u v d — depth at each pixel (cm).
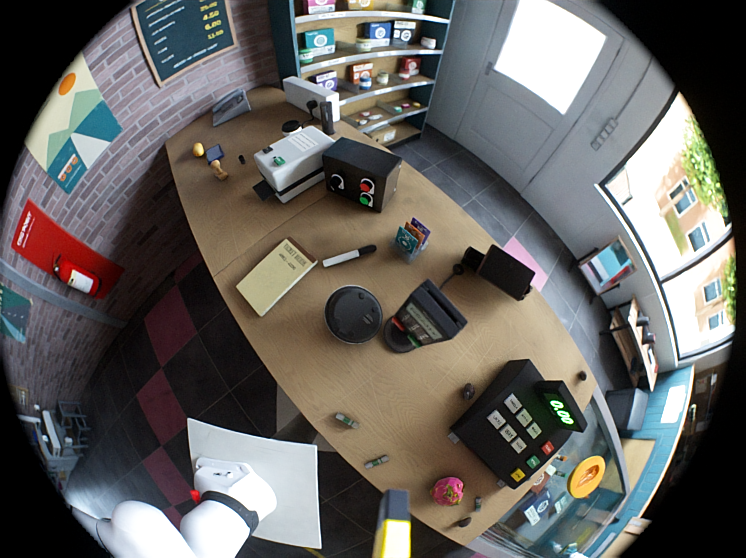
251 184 63.5
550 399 35.0
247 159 67.6
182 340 135.2
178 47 35.6
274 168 49.8
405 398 46.4
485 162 202.8
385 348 49.8
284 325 50.5
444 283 54.5
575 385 46.7
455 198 183.3
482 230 61.1
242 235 57.5
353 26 80.5
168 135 76.0
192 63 50.1
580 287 163.2
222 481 29.8
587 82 57.1
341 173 53.2
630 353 124.4
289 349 48.8
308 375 47.2
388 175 48.1
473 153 206.8
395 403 46.0
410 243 51.2
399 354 49.5
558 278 164.4
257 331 49.7
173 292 146.3
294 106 80.1
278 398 127.6
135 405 111.6
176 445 107.3
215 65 61.4
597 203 120.8
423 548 89.5
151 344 131.2
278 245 56.8
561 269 167.7
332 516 101.5
